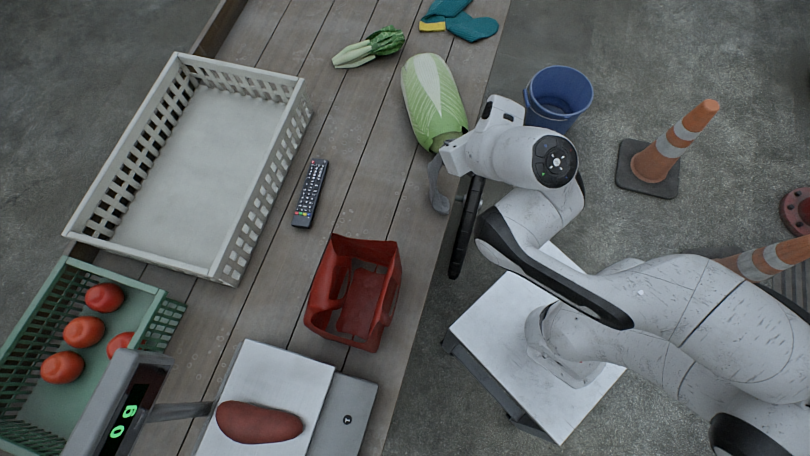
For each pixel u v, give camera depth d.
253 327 0.946
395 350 0.919
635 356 0.667
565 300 0.565
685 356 0.610
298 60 1.230
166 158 1.102
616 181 1.863
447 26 1.257
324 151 1.112
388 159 1.098
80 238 0.895
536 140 0.535
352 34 1.262
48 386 0.906
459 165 0.710
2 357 0.818
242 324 0.949
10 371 0.886
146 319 0.837
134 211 1.047
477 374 1.397
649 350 0.649
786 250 1.345
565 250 1.767
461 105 1.033
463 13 1.275
